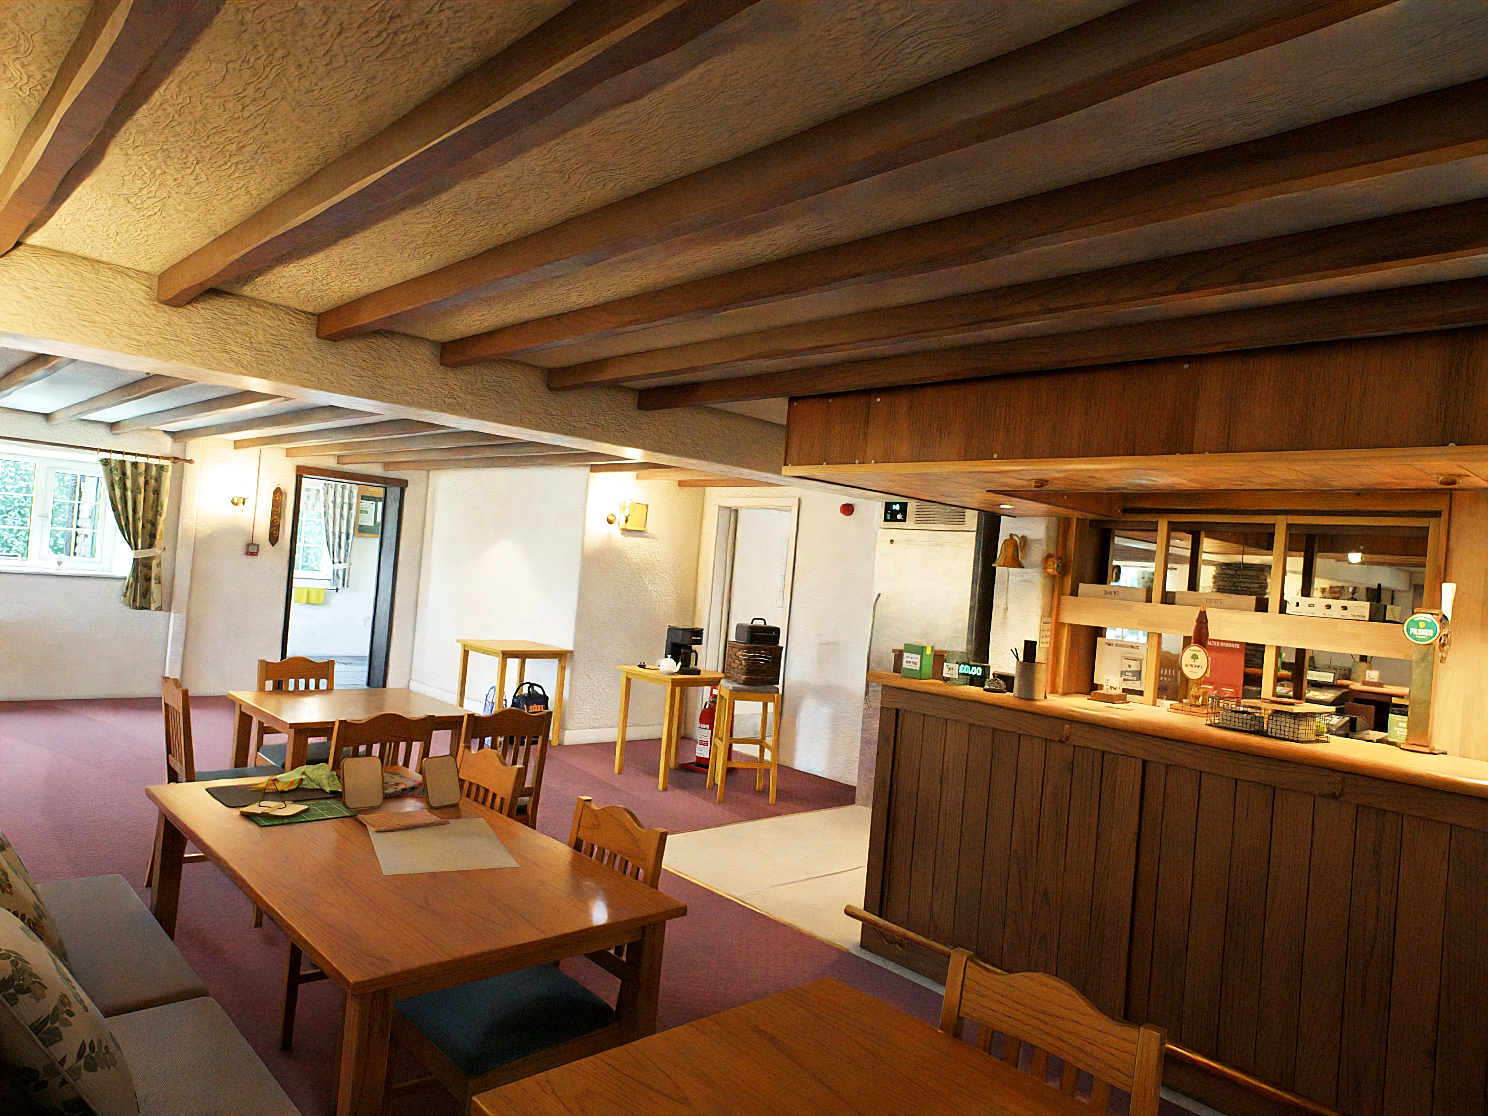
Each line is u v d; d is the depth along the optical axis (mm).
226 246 2446
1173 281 2036
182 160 1999
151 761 5937
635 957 2069
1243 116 1449
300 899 1940
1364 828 2682
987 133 1397
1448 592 3002
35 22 1504
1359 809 2694
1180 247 1995
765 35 1341
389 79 1563
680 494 8157
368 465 9172
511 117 1473
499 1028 2062
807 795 6500
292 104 1689
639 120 1628
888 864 3842
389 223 2265
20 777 5362
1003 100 1330
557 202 2044
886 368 3169
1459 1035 2509
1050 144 1589
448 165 1679
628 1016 2074
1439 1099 2531
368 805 2618
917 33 1304
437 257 2499
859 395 3743
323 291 2970
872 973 3654
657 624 8069
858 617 6994
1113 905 3159
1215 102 1417
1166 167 1611
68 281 2804
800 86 1472
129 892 2707
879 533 5789
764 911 4201
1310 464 2574
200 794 2631
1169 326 2488
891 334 2584
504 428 3876
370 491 11944
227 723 7255
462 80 1532
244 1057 1913
